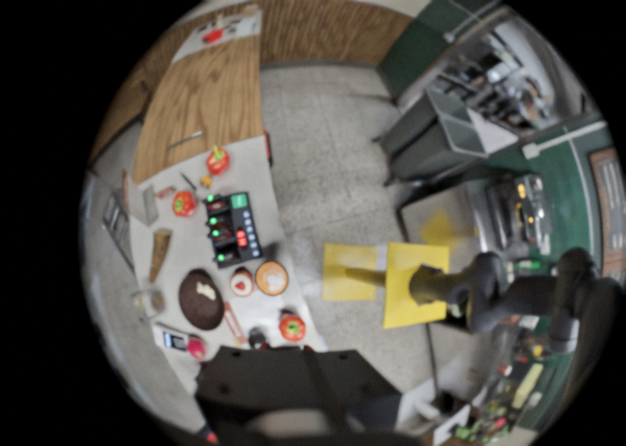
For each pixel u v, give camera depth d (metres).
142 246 0.380
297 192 1.560
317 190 1.620
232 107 0.550
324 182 1.649
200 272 0.475
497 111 3.009
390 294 0.747
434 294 0.648
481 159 1.359
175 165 0.457
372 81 2.018
